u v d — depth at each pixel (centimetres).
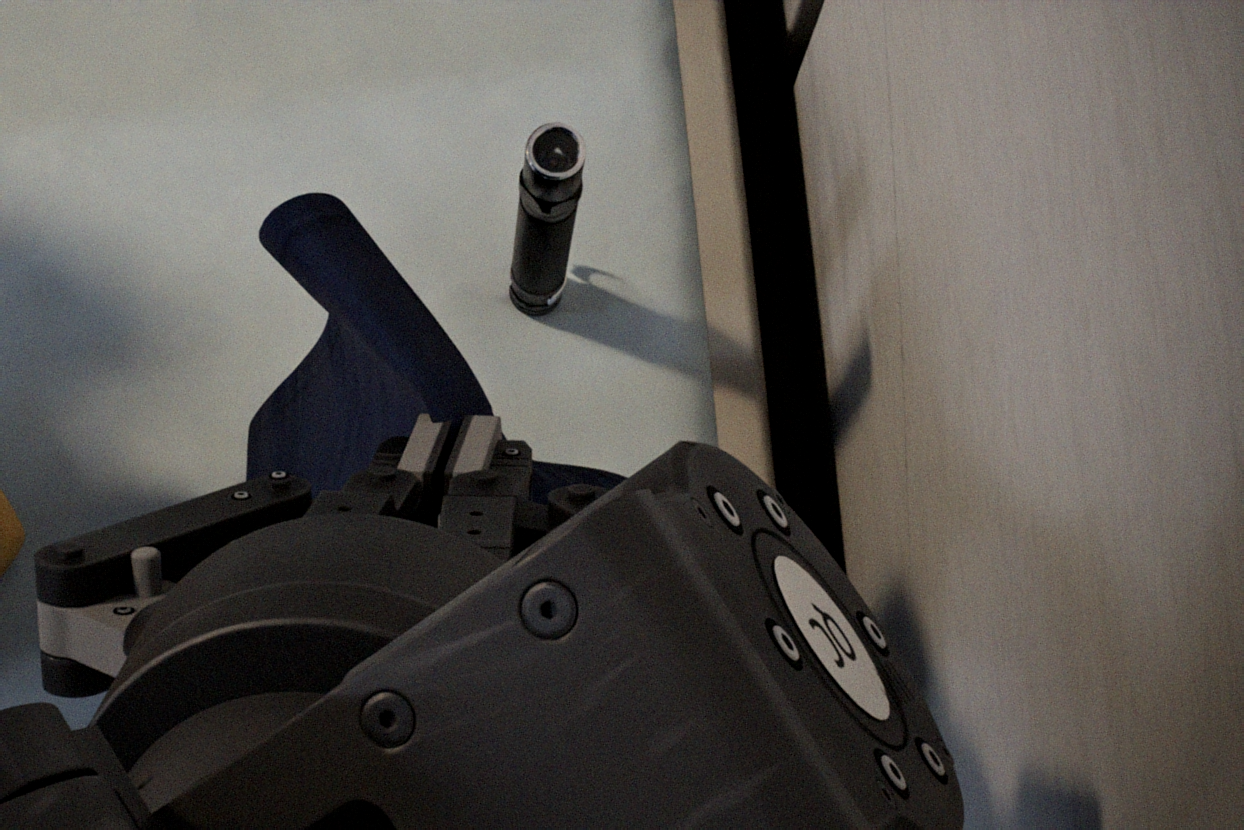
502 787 30.5
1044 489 53.9
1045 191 52.2
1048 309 52.6
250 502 50.8
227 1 80.4
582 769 30.2
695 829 29.8
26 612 76.3
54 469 77.2
